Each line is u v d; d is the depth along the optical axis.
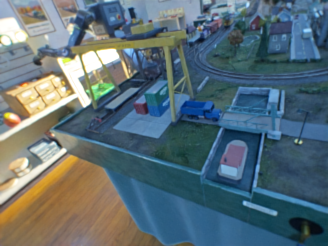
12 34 1.657
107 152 0.636
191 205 0.625
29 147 1.821
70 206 1.441
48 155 1.786
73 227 1.290
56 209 1.442
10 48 1.658
